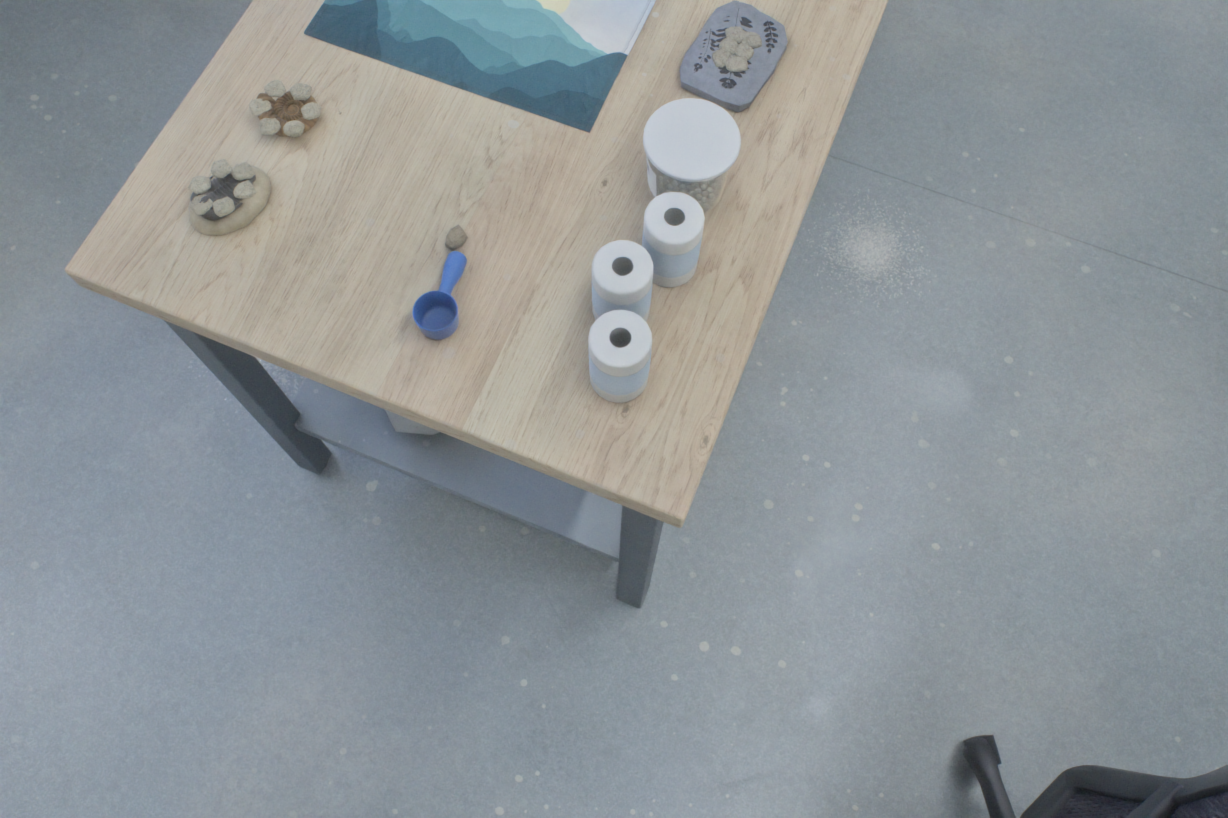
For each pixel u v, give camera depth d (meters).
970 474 1.906
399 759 1.706
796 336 2.013
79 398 1.951
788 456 1.917
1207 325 2.029
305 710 1.735
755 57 1.249
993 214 2.125
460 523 1.862
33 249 2.075
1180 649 1.785
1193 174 2.167
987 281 2.064
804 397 1.963
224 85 1.248
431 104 1.239
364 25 1.284
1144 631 1.797
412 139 1.219
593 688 1.752
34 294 2.035
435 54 1.267
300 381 1.968
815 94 1.249
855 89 2.246
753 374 1.981
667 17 1.294
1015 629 1.796
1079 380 1.981
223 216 1.147
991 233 2.107
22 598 1.804
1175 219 2.123
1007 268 2.075
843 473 1.905
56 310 2.022
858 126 2.208
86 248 1.159
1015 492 1.893
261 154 1.209
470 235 1.169
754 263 1.158
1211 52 2.293
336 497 1.879
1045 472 1.908
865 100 2.234
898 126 2.208
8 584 1.813
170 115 2.204
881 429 1.939
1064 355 2.001
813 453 1.919
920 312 2.035
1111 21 2.325
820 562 1.840
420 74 1.255
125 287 1.140
